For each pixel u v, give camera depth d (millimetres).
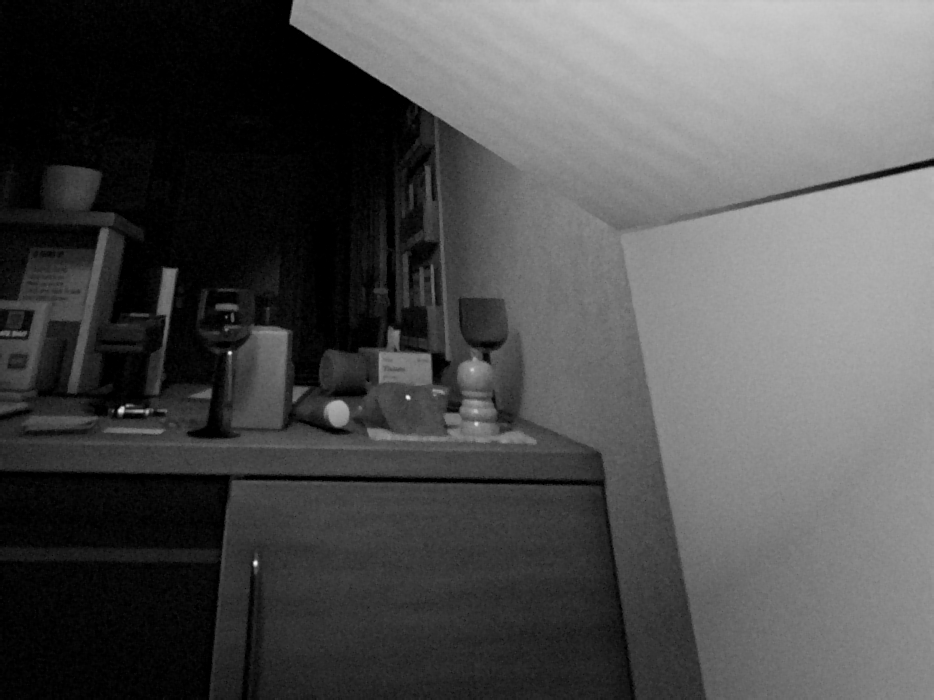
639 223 151
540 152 151
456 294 1510
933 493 85
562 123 135
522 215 1108
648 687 660
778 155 105
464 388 873
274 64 5268
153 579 1142
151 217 4788
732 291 124
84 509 1183
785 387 110
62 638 1094
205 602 1133
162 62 5303
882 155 92
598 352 809
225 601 688
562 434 898
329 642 679
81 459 739
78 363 1176
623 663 690
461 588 710
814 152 100
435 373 1670
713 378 126
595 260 832
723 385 123
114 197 4832
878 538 92
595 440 803
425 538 729
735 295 123
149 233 4730
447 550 726
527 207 1086
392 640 684
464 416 857
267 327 934
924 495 86
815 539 101
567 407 887
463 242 1477
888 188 95
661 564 651
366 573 710
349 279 4215
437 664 677
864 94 86
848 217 101
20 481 1195
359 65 171
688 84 104
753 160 110
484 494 755
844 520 97
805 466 104
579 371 858
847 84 86
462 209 1503
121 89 5268
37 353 1117
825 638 98
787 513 107
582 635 699
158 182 4914
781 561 107
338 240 4817
